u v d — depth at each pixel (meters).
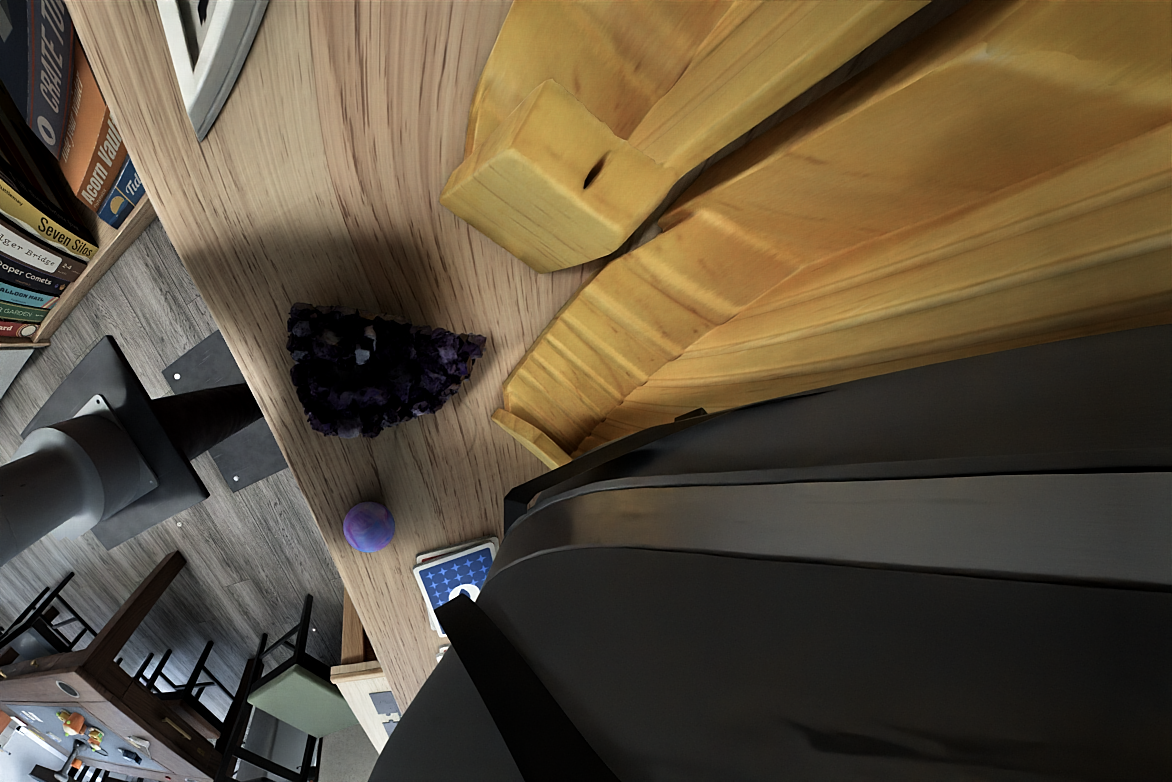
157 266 0.768
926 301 0.090
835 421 0.050
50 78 0.469
